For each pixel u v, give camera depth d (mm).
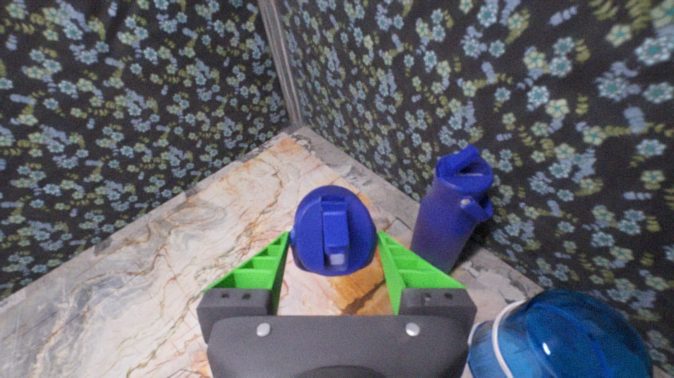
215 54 544
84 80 439
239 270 159
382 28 387
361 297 462
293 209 594
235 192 644
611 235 311
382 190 600
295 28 545
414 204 567
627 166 263
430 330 118
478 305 434
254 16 552
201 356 434
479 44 301
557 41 249
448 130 401
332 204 176
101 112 476
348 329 117
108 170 533
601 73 239
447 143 417
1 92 388
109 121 490
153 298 503
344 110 579
